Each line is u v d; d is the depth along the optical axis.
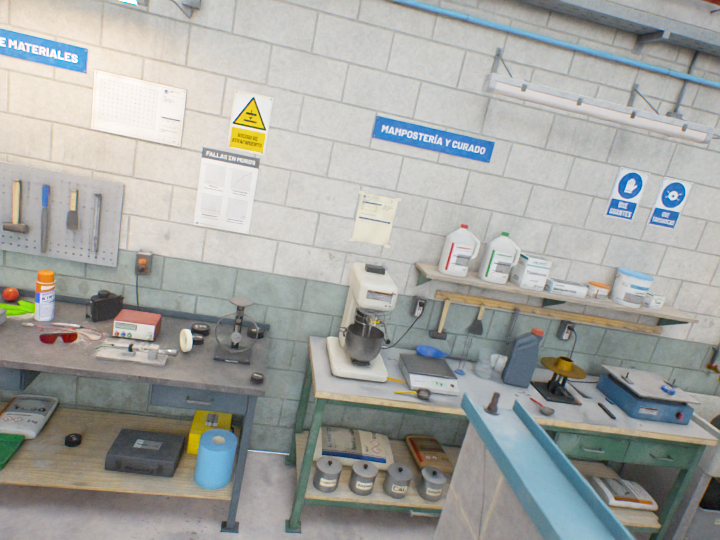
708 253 3.237
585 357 3.353
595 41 2.749
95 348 2.370
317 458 2.881
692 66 2.833
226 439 2.609
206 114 2.605
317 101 2.653
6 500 2.497
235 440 2.617
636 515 3.080
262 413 3.167
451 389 2.658
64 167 2.592
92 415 2.933
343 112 2.686
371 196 2.840
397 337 3.129
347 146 2.742
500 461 1.063
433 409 2.540
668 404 2.891
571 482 1.052
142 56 2.489
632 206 3.063
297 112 2.656
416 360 2.827
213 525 2.608
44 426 2.761
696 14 2.773
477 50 2.680
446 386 2.664
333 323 3.045
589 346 3.331
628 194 3.036
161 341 2.585
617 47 2.774
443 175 2.859
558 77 2.778
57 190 2.603
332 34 2.566
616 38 2.755
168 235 2.761
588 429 2.704
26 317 2.533
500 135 2.832
